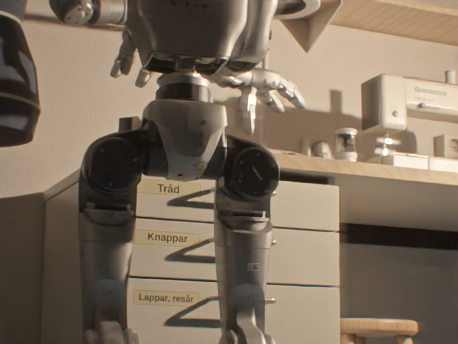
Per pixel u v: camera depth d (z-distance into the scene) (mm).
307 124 2753
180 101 1659
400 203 2382
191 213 1922
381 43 2896
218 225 1725
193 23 1679
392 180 2103
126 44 2024
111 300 1640
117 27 2576
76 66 2514
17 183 2405
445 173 2143
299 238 2006
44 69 2479
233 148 1704
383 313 2750
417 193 2250
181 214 1914
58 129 2468
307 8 2198
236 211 1717
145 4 1665
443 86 2492
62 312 2183
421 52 2949
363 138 2817
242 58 1834
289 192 2014
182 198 1920
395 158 2337
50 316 2276
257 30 1810
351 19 2788
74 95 2499
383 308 2753
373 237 2718
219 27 1689
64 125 2476
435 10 2718
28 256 2387
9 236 2376
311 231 2020
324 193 2046
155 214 1893
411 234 2769
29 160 2426
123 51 2021
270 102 2160
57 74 2490
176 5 1674
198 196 1933
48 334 2280
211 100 1718
